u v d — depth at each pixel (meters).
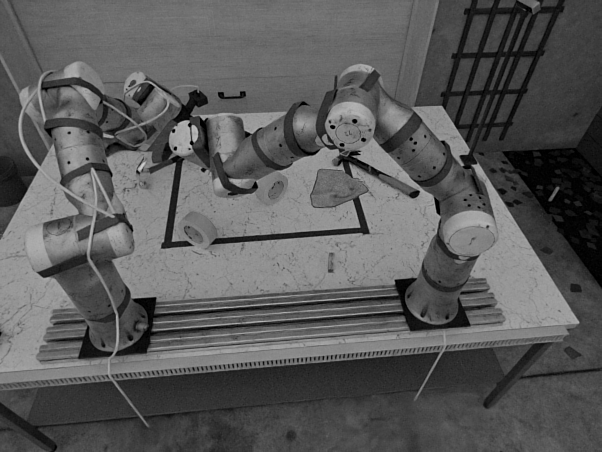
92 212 0.907
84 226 0.887
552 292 1.349
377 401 1.830
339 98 0.820
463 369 1.704
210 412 1.787
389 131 0.879
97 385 1.635
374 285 1.357
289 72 2.787
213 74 2.742
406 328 1.210
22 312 1.266
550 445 1.717
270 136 0.914
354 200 1.640
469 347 1.254
